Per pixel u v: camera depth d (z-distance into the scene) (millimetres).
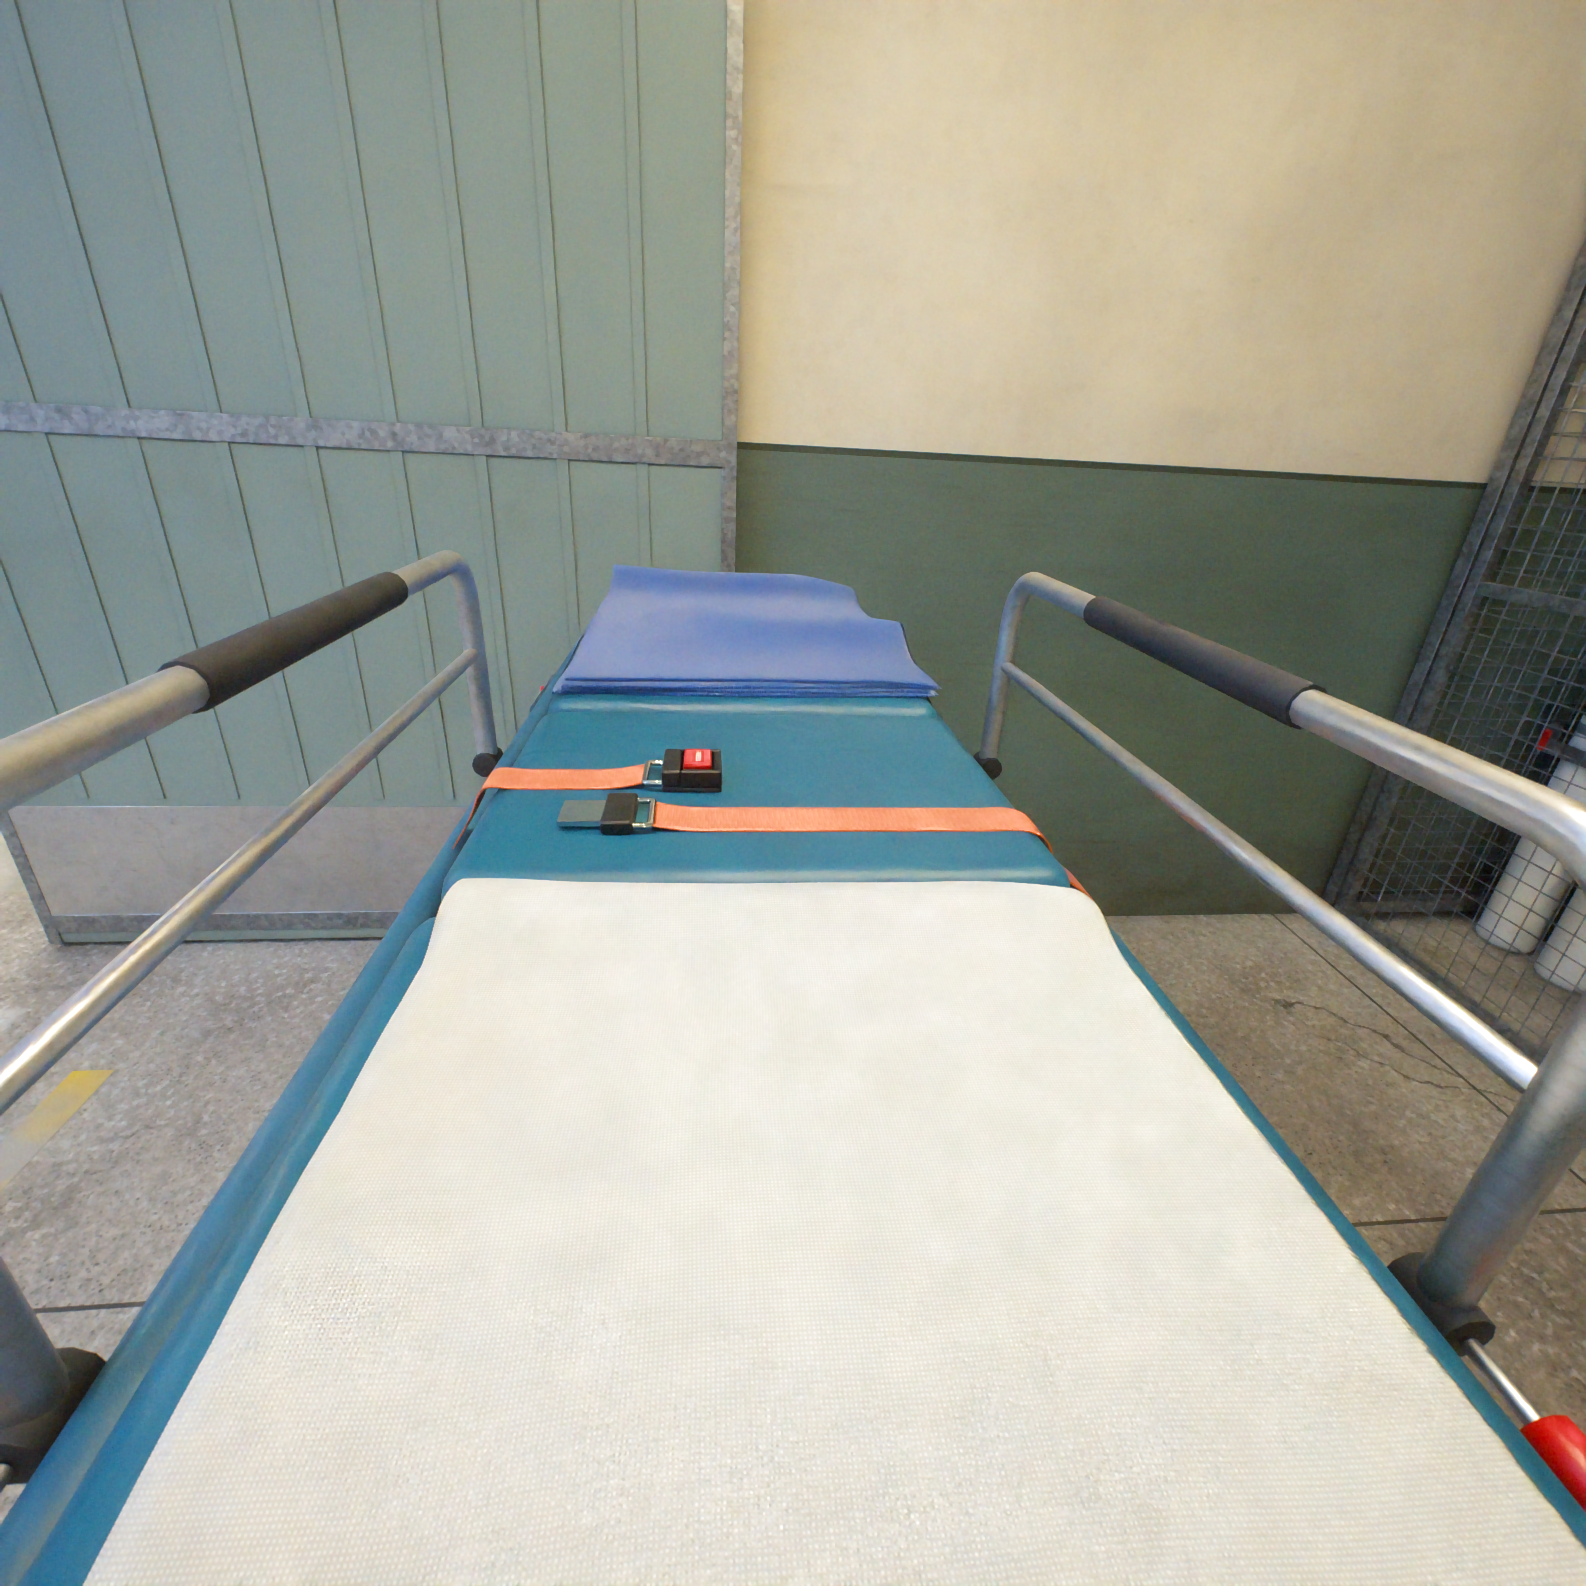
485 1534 202
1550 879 2138
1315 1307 268
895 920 453
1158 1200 304
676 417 1568
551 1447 220
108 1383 284
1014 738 2030
